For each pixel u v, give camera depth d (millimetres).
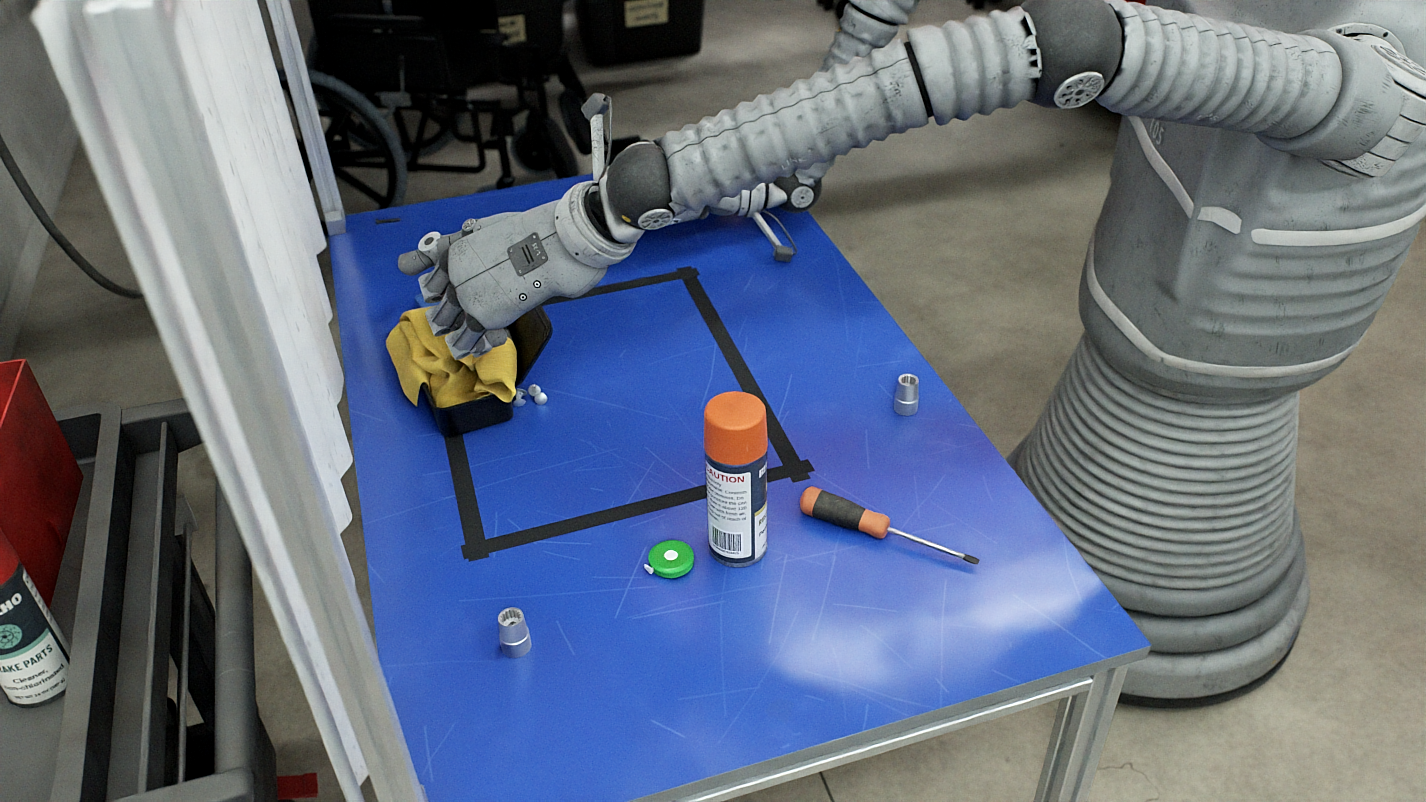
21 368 1217
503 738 1097
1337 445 2494
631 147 1127
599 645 1182
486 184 3525
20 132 3317
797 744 1084
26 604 1031
